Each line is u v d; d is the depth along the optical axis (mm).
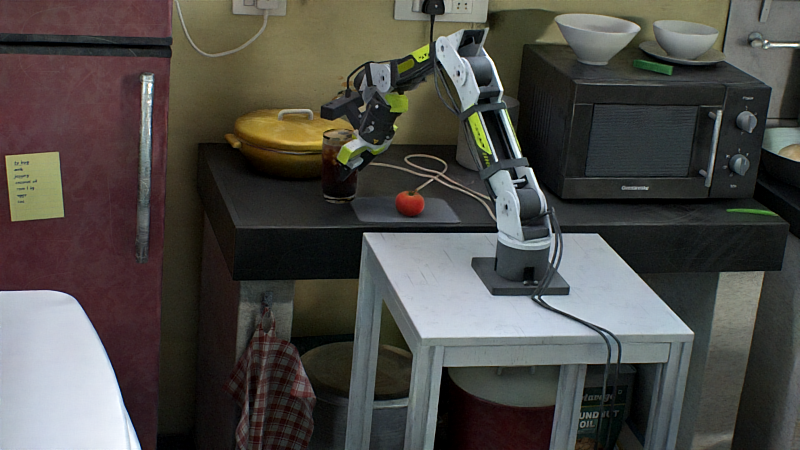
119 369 2679
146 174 2503
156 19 2477
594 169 3090
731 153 3166
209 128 3277
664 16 3483
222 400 3078
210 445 3257
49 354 1854
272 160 3057
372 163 3239
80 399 1747
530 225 2588
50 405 1725
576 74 3074
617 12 3447
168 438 3504
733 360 3239
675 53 3260
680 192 3165
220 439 3106
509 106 3323
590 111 3040
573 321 2428
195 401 3487
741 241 3102
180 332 3428
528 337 2355
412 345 2375
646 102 3068
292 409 2981
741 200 3246
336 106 2875
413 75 2708
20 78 2450
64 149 2511
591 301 2519
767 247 3126
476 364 2352
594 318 2448
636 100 3060
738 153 3171
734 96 3120
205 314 3314
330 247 2851
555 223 2529
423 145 3422
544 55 3216
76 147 2516
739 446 3504
